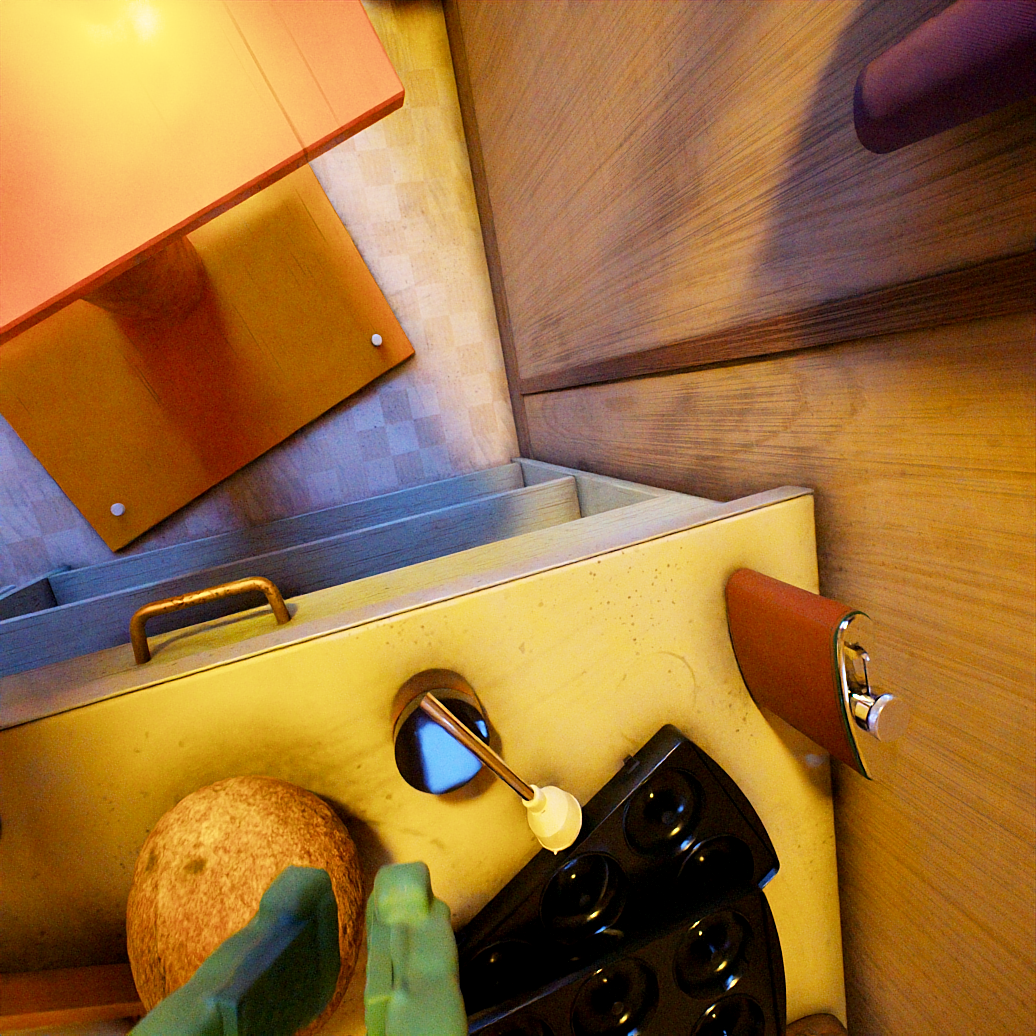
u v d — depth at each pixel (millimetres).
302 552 701
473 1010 338
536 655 349
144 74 225
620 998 358
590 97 571
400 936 142
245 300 944
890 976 432
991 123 249
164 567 918
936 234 281
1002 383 267
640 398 610
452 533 748
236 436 973
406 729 292
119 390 916
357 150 965
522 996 340
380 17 943
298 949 145
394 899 150
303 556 702
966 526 299
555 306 786
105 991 285
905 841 388
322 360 990
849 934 469
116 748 292
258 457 999
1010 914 324
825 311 350
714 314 459
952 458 298
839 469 371
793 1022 463
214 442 965
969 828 337
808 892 446
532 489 768
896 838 395
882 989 444
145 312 806
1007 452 272
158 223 234
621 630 362
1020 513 272
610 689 367
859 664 291
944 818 353
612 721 371
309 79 240
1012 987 333
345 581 720
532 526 777
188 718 300
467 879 361
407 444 1065
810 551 393
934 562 321
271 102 238
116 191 228
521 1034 359
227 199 240
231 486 995
